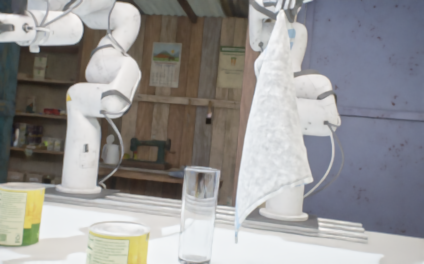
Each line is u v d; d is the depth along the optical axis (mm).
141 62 4355
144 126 4319
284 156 665
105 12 1352
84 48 3977
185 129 4228
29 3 1027
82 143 1231
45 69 4296
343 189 2155
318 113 1112
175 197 4221
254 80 2011
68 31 1008
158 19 4336
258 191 668
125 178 4338
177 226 1033
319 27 2213
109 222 569
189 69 4245
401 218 2094
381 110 2123
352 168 2150
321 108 1117
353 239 1039
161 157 3946
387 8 2148
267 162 672
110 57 1297
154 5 4183
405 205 2093
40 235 852
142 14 4404
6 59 2862
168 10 4227
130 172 3851
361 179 2139
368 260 885
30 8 1027
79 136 1230
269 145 679
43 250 758
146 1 4068
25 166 4573
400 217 2095
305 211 2189
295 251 901
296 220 1091
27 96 4503
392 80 2129
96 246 506
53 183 4180
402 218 2093
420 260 928
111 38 1351
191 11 4057
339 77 2182
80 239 847
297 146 676
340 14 2194
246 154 719
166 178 3779
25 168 4572
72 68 4508
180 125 4242
